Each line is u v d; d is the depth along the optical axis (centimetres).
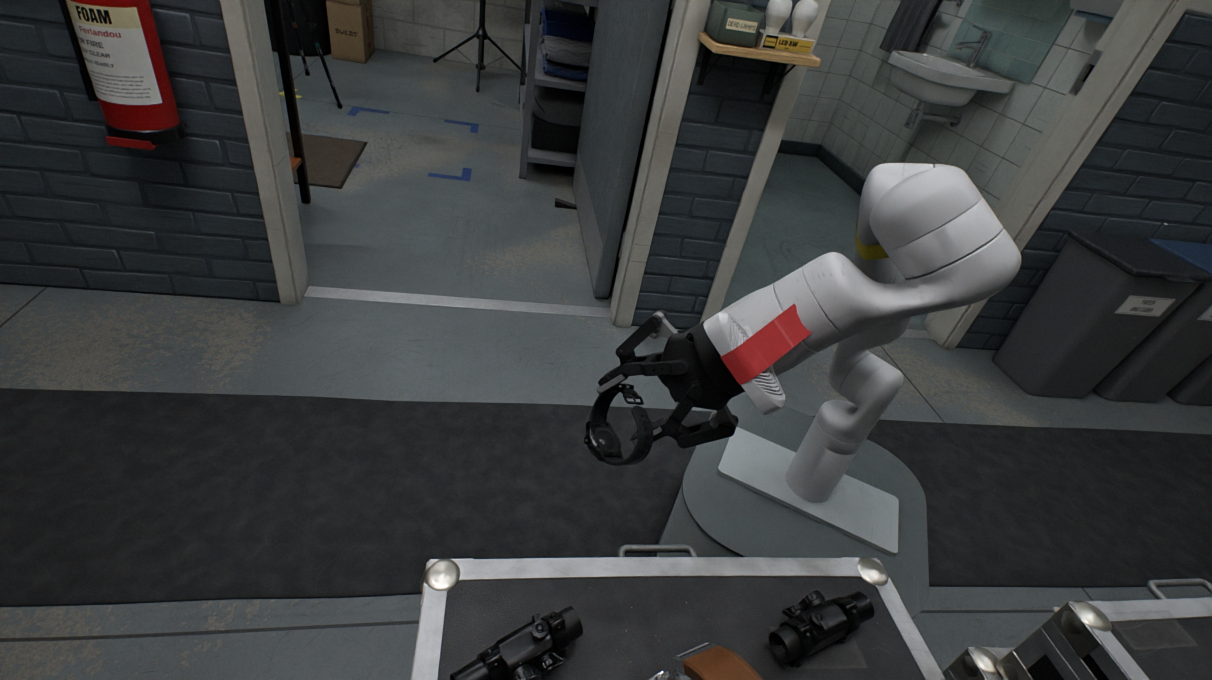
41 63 144.3
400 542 128.7
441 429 156.5
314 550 124.4
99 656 104.1
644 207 182.5
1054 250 213.3
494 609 64.6
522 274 228.5
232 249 177.5
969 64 283.5
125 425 142.4
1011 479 178.5
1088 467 189.1
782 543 109.0
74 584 112.3
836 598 68.2
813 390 198.6
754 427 133.3
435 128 343.9
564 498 144.9
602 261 212.8
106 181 162.2
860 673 66.1
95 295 178.6
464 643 61.4
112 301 177.6
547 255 244.1
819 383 202.4
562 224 270.2
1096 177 197.2
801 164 404.2
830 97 399.8
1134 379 216.7
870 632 70.2
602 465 155.4
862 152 373.0
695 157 176.2
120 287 180.8
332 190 258.8
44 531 119.4
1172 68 177.8
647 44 171.1
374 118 339.5
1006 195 213.0
